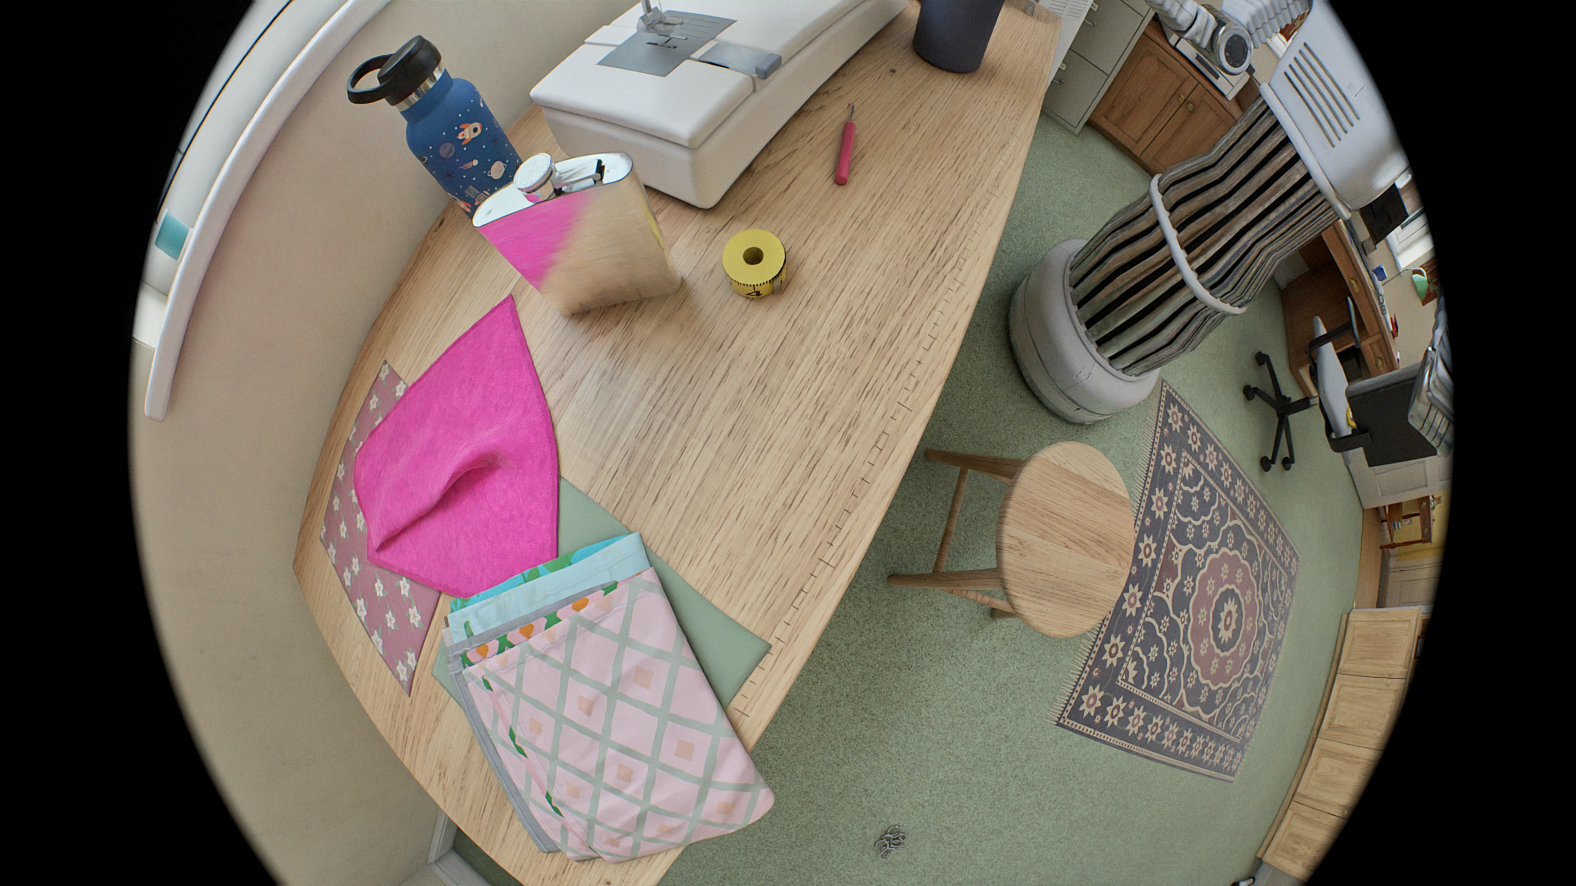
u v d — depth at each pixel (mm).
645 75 207
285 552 206
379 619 206
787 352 253
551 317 258
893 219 276
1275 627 833
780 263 248
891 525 965
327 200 167
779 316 258
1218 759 729
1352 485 961
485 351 251
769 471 238
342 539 217
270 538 183
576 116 223
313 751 213
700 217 274
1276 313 1178
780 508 234
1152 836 691
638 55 213
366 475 221
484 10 201
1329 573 855
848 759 841
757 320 257
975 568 942
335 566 211
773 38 215
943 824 788
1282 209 257
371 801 338
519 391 244
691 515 233
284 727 164
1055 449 548
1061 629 492
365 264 239
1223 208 373
